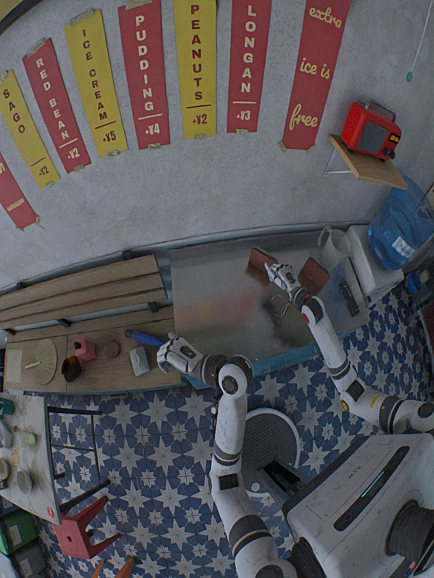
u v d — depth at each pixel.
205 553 0.990
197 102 0.418
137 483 1.204
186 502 1.171
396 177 0.472
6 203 0.424
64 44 0.198
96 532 0.967
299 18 0.242
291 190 0.713
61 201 0.529
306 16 0.234
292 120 0.481
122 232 0.727
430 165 0.557
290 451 1.111
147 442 1.338
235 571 0.912
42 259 0.697
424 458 0.164
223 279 0.874
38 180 0.433
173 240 0.826
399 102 0.362
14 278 0.715
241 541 0.268
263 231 0.884
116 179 0.544
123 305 1.056
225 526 0.329
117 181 0.551
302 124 0.491
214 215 0.764
